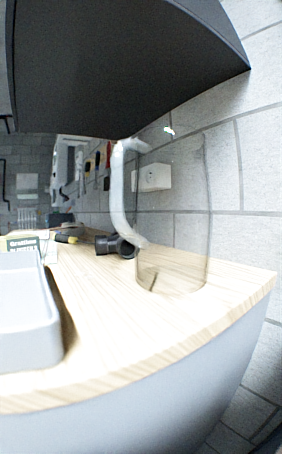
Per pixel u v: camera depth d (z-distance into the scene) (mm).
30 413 74
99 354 113
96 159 849
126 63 262
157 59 248
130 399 116
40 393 74
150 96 384
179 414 165
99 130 589
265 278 230
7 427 62
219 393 223
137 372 109
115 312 175
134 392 117
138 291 227
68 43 193
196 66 256
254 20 161
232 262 330
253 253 294
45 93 332
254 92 239
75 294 215
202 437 281
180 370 144
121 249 399
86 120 505
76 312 172
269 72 196
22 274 263
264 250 274
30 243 332
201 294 207
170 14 139
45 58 218
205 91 339
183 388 154
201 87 325
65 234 586
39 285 223
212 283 238
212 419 260
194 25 154
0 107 1952
